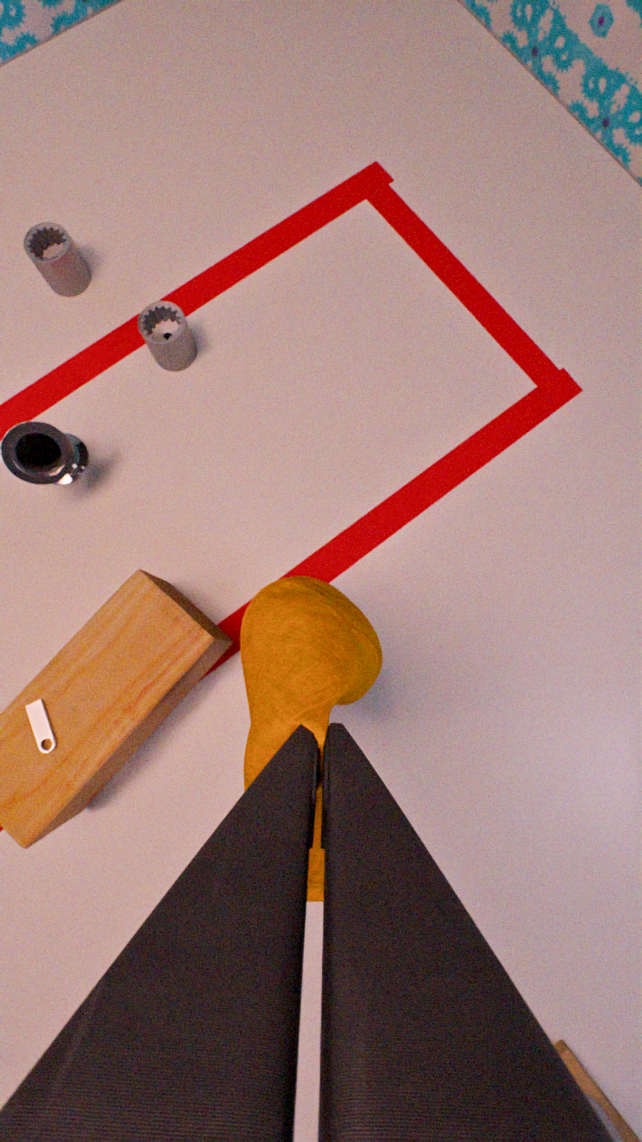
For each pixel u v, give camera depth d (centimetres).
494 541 49.1
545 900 44.2
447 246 54.0
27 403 49.2
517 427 51.0
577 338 53.0
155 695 36.8
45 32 55.3
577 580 48.8
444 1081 6.7
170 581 47.1
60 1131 6.0
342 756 13.4
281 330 51.6
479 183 55.4
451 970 8.2
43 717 35.9
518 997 7.9
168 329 48.2
